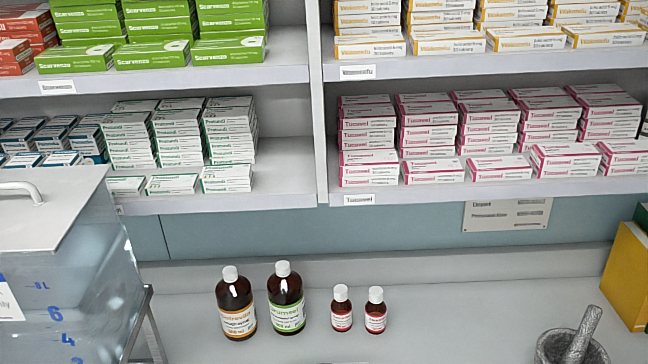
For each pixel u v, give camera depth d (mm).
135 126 901
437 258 1200
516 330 1111
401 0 861
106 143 918
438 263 1208
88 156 945
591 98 921
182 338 1136
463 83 978
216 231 1182
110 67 760
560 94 942
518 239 1204
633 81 979
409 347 1086
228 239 1194
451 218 1168
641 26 758
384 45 733
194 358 1088
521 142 925
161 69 745
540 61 730
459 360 1052
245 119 901
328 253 1222
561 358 976
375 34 771
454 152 931
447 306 1180
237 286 1061
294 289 1063
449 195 852
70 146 963
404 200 857
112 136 913
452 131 908
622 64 733
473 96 953
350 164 845
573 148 856
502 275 1231
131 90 747
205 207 860
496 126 906
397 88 983
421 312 1168
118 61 740
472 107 912
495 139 918
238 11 791
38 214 673
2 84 740
